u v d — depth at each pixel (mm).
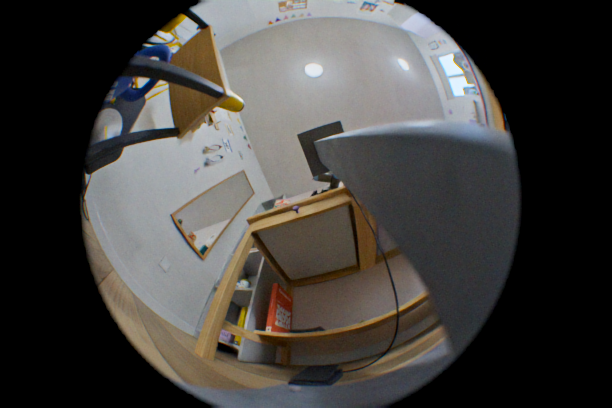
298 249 683
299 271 774
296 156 2335
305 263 736
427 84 1219
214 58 152
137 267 193
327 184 2561
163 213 485
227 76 1527
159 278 307
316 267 755
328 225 614
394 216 88
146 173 372
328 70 1569
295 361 334
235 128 1728
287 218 613
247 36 1006
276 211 691
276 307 481
